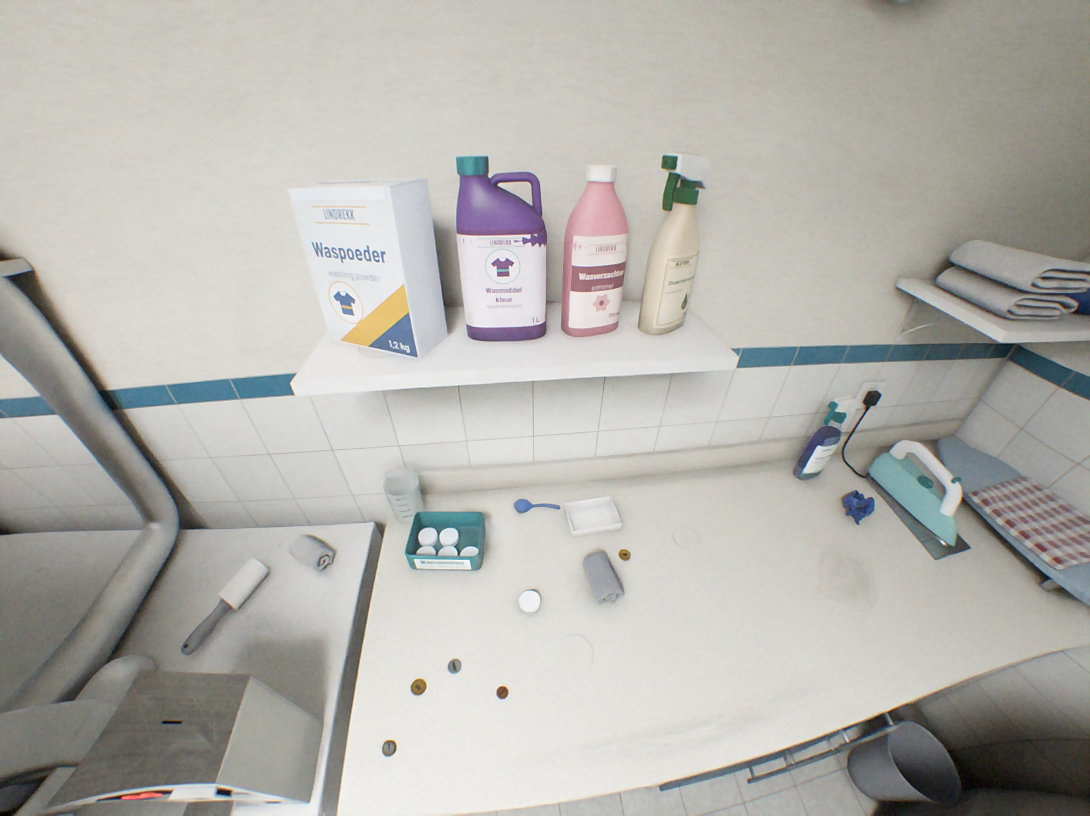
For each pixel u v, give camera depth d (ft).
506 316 1.754
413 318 1.587
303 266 1.927
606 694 1.922
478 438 2.792
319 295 1.700
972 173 1.975
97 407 2.026
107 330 1.916
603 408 2.770
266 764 1.330
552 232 2.007
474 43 1.459
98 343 1.950
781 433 3.194
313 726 1.751
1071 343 2.558
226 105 1.429
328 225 1.455
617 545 2.675
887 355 2.819
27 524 2.759
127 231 1.640
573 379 2.587
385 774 1.590
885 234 2.194
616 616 2.271
